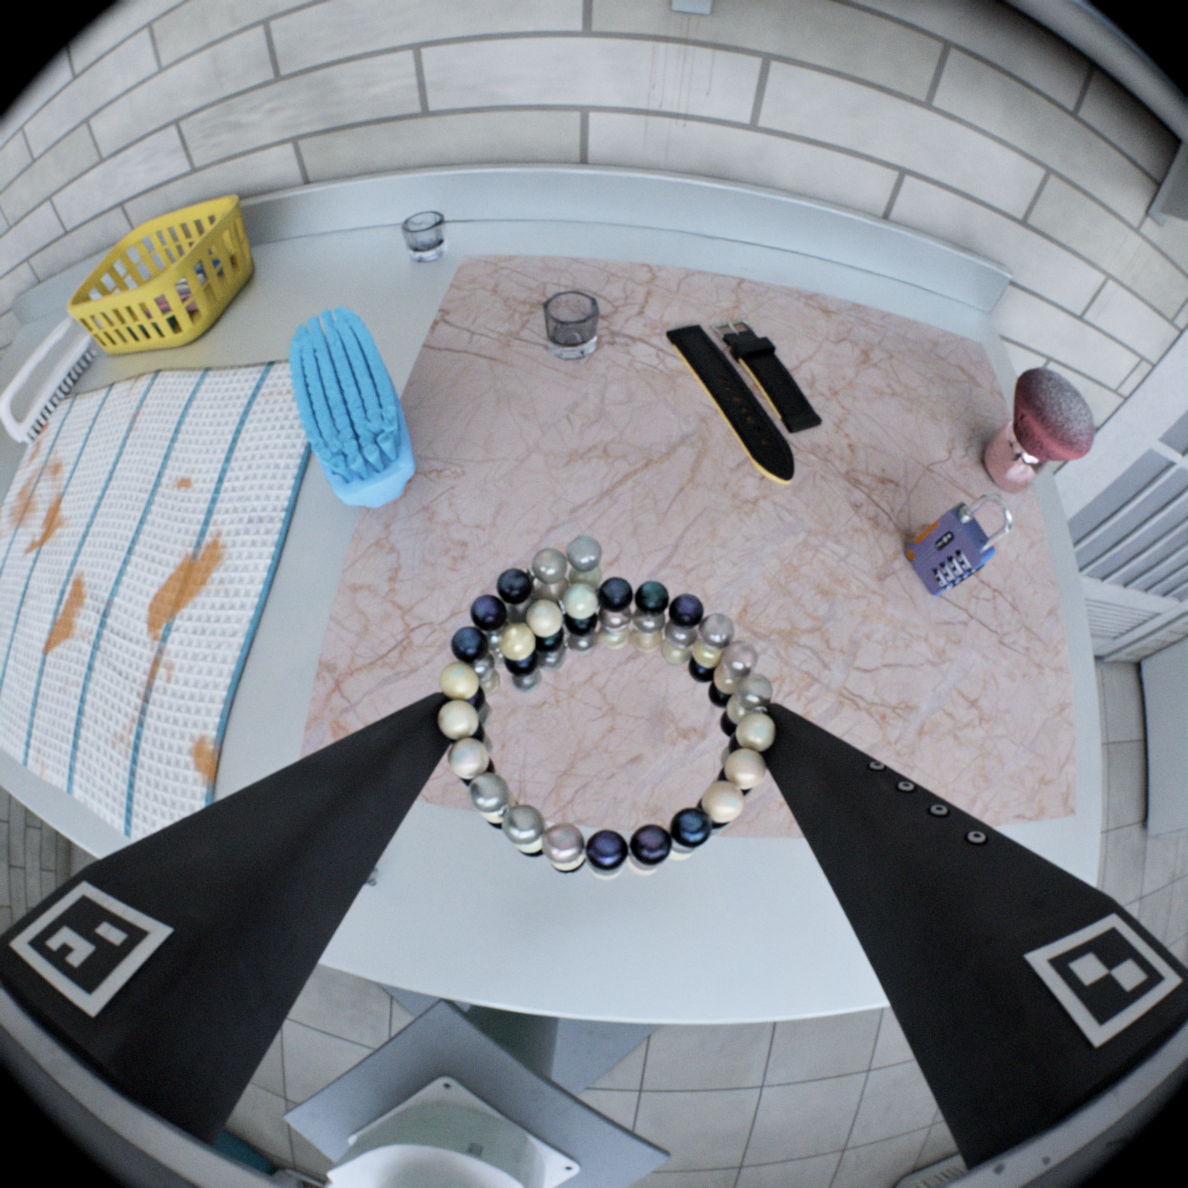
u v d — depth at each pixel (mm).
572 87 272
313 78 240
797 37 208
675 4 198
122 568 254
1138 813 980
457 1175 189
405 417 294
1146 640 984
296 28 190
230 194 329
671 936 204
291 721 231
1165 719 974
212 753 219
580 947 201
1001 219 291
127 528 264
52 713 216
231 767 220
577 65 254
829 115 262
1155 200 181
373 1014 835
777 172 319
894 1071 782
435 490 276
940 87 207
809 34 203
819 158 298
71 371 310
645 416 297
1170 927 805
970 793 225
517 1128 259
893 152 274
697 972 197
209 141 268
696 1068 817
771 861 216
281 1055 761
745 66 240
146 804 205
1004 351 351
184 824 52
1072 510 625
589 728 235
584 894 210
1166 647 1020
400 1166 189
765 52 226
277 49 204
